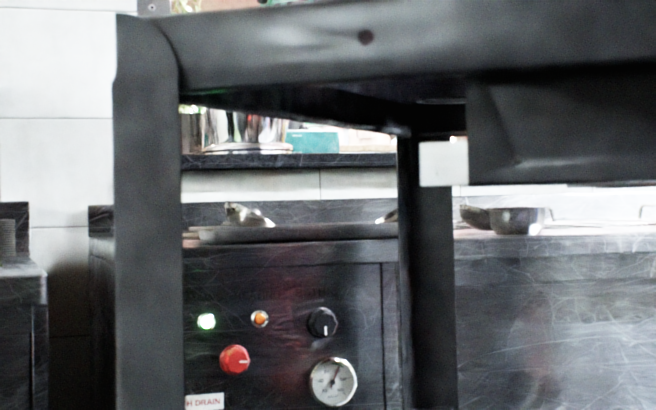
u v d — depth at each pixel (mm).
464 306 1549
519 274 1544
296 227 1459
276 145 2222
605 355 1610
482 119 720
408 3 686
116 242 756
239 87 730
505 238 1518
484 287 1558
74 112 2091
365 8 696
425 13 682
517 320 1572
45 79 2077
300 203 2186
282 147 2232
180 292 738
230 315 1429
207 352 1419
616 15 641
